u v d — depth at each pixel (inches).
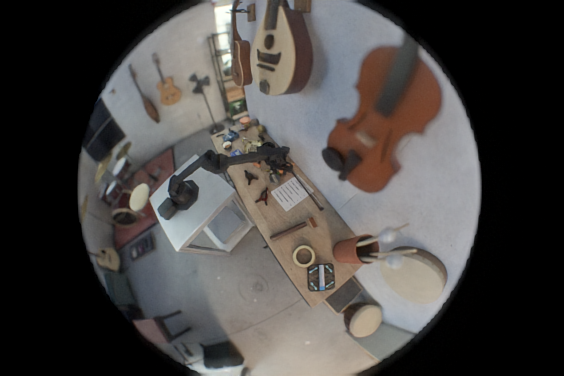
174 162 78.85
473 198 3.68
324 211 27.97
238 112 92.13
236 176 32.28
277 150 23.74
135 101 44.69
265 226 26.51
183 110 73.79
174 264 48.81
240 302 43.34
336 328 36.25
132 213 51.00
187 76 57.31
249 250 54.37
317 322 38.68
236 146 37.32
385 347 13.37
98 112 23.94
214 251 37.53
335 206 27.63
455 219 6.18
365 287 30.31
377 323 21.38
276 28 8.60
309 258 23.43
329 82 13.65
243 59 19.57
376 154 9.61
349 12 4.64
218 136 39.59
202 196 27.99
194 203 27.14
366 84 7.05
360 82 7.34
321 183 28.29
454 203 6.20
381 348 14.11
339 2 3.96
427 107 4.17
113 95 28.22
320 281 20.63
